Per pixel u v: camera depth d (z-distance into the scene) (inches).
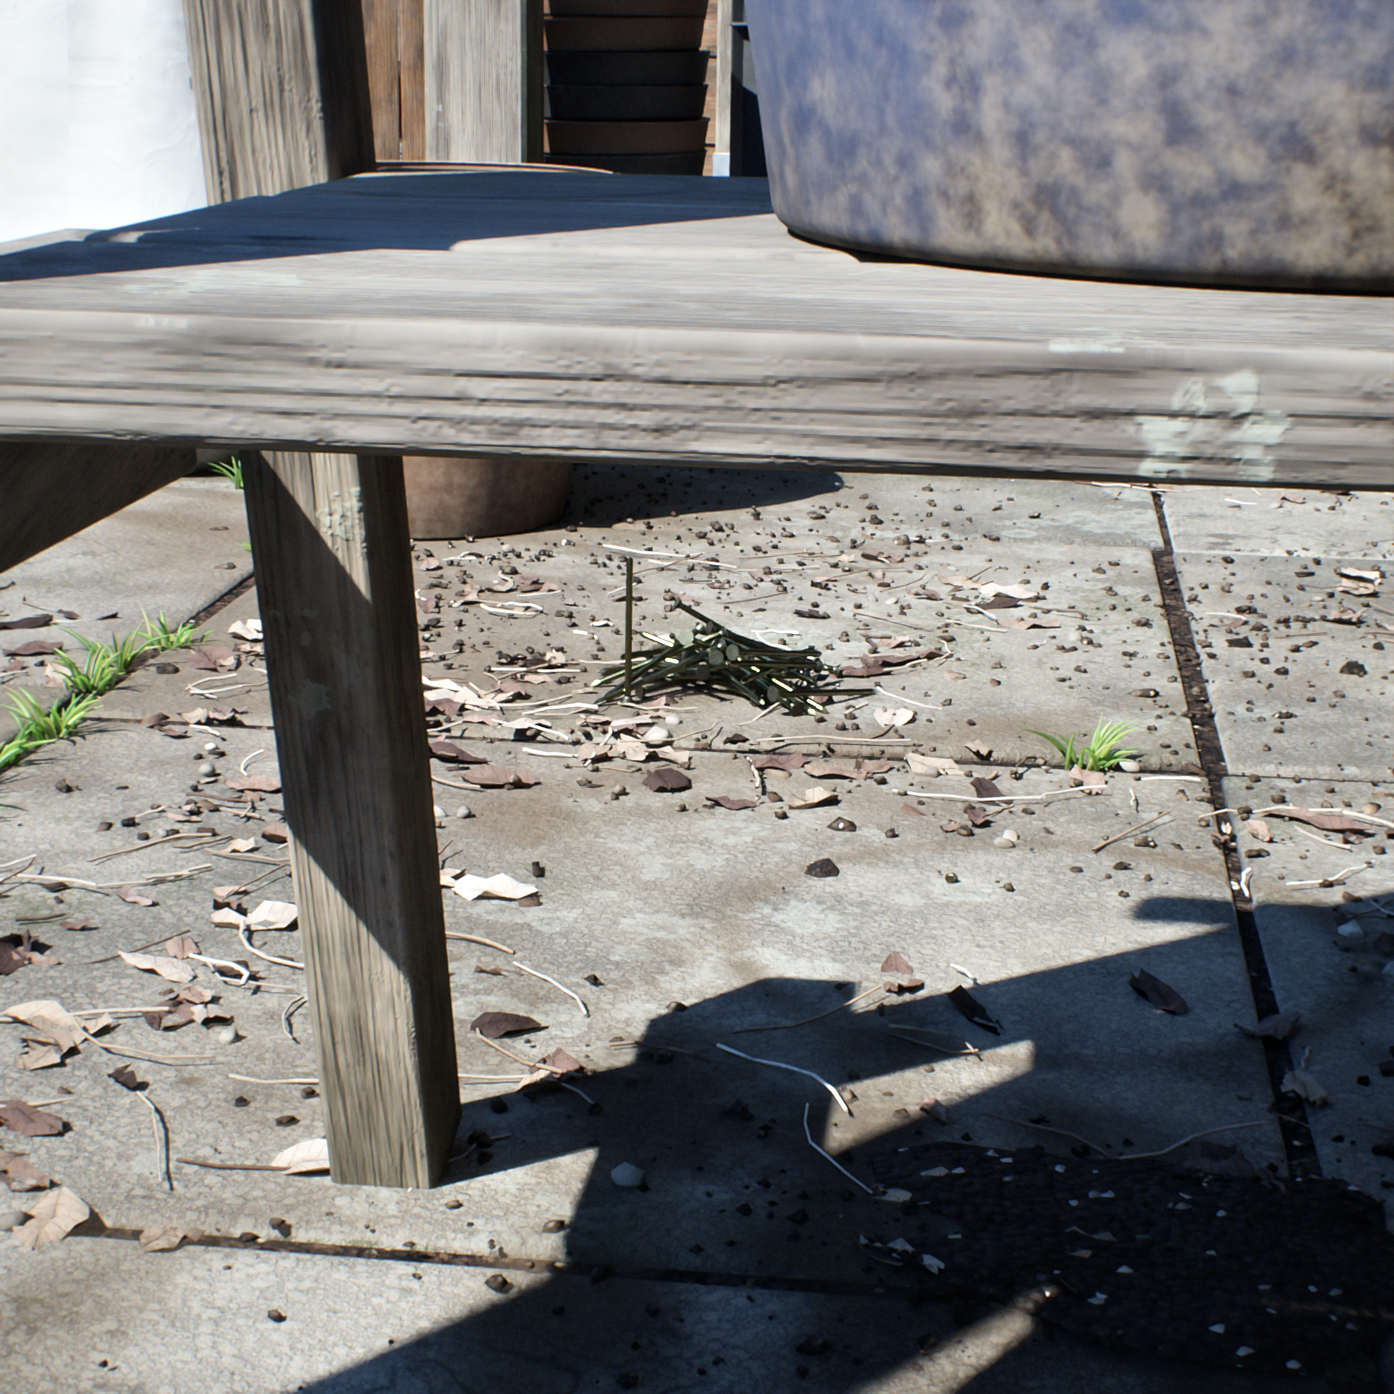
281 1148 33.54
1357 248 15.36
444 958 32.33
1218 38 15.09
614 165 88.27
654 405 13.52
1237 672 58.97
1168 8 15.13
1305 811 48.13
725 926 42.01
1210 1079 36.21
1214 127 15.30
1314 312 14.71
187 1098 35.04
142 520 73.86
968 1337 28.93
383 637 28.38
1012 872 44.90
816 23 17.17
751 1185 32.69
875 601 65.38
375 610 28.08
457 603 63.55
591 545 71.87
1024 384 13.26
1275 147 15.23
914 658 59.03
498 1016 37.56
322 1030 31.25
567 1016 38.12
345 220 19.78
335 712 28.79
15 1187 32.31
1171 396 13.19
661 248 17.99
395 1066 31.42
